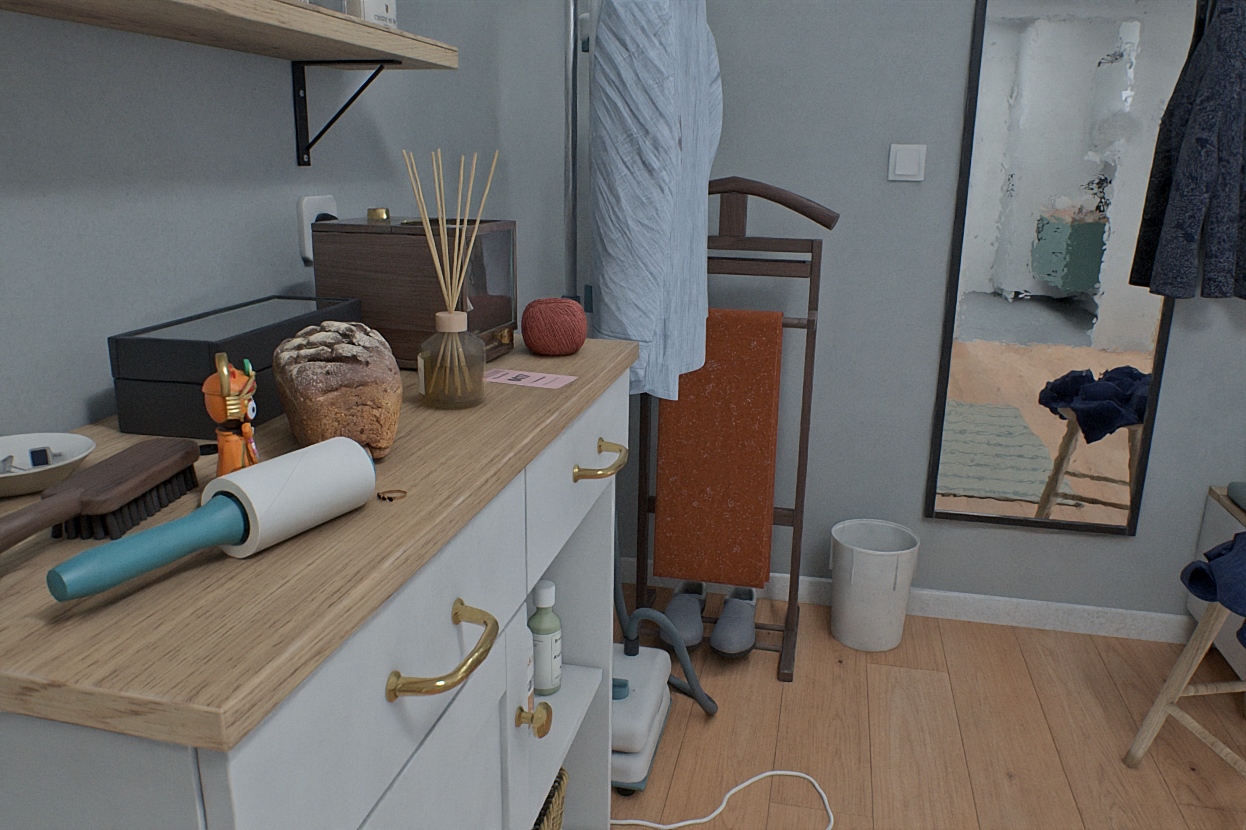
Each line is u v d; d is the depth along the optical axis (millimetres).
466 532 729
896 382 2300
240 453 637
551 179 2227
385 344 767
